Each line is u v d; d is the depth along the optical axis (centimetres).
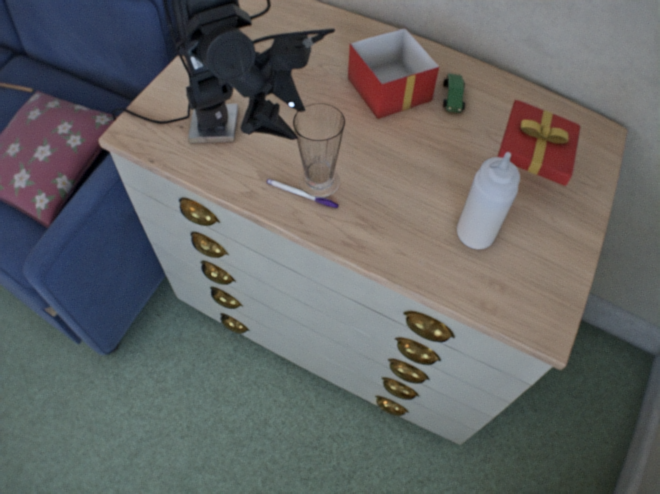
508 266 96.5
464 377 113.1
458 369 111.3
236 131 110.3
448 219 101.1
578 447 159.4
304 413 165.3
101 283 143.7
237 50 66.3
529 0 106.4
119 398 164.8
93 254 135.2
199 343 175.5
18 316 176.7
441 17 121.9
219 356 173.6
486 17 115.6
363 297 106.4
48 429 157.5
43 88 172.5
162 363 171.5
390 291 99.2
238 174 104.9
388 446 160.6
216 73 66.8
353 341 126.9
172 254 143.5
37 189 140.3
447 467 157.2
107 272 144.3
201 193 103.7
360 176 105.3
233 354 174.1
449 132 111.5
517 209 102.6
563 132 97.0
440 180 105.4
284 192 103.1
